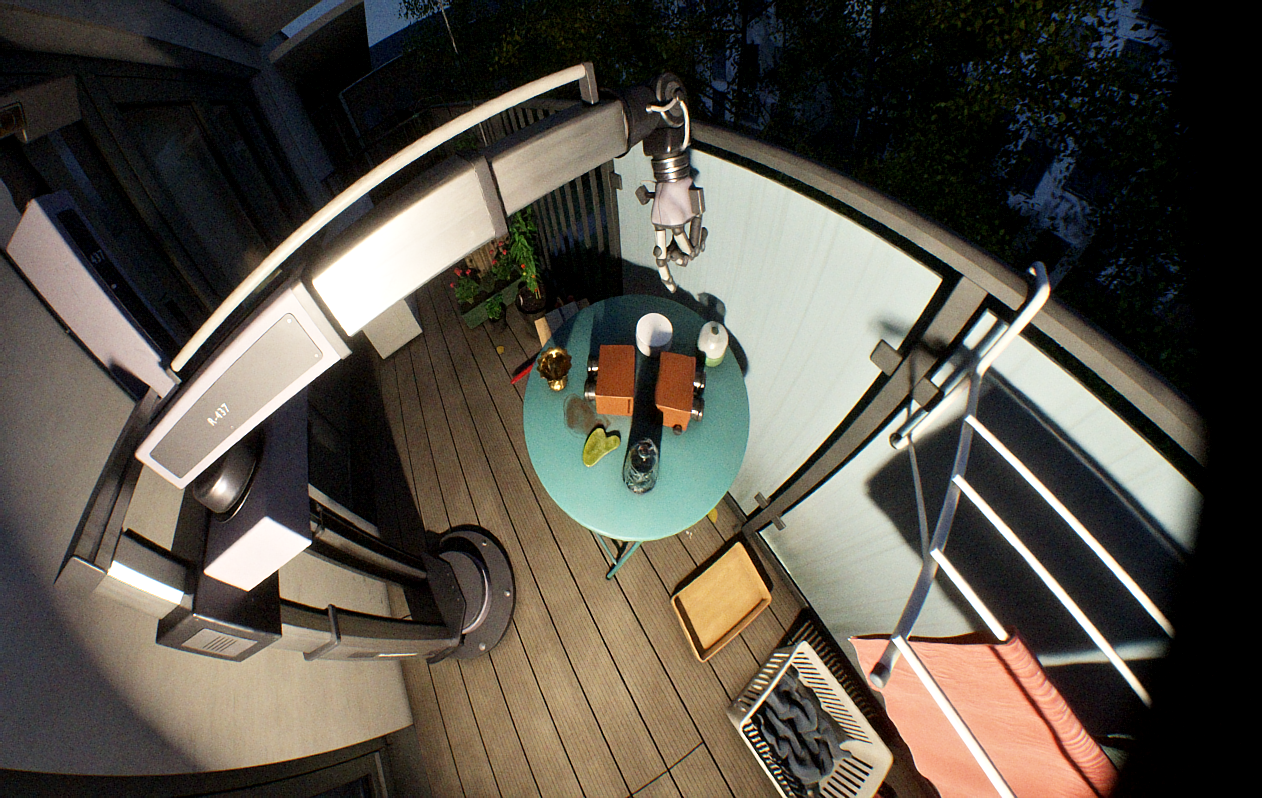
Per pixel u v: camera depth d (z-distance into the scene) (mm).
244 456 328
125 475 211
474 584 960
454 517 1299
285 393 288
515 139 301
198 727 217
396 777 602
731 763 371
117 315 246
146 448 221
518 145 284
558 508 1171
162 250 766
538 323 1244
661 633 729
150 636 237
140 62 636
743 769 342
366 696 666
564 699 702
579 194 1113
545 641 856
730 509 870
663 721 545
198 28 978
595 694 682
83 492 224
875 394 273
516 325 1942
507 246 2280
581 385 698
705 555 821
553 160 302
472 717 731
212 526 297
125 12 426
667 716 550
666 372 561
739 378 537
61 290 169
